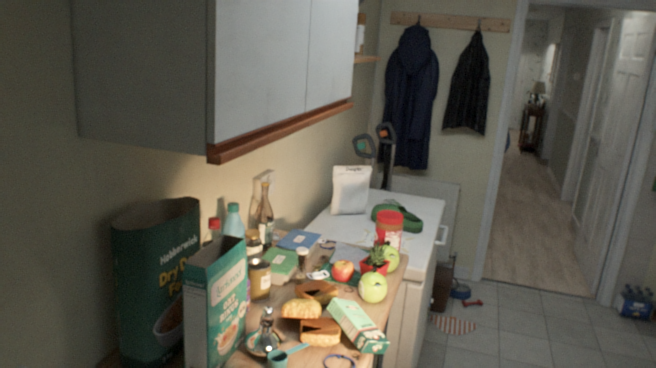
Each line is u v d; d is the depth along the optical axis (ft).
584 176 16.034
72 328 3.460
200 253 3.672
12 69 2.700
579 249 13.613
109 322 3.847
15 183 2.837
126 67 2.997
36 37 2.817
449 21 10.739
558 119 23.041
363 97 11.032
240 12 3.000
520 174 22.837
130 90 3.030
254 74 3.319
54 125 3.050
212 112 2.905
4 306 2.878
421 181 11.570
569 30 23.185
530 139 27.747
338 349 4.193
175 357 3.921
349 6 5.220
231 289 3.796
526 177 22.380
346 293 5.128
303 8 3.978
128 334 3.610
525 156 26.816
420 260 6.495
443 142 11.507
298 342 4.248
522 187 20.694
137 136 3.101
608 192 11.676
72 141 3.214
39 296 3.130
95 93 3.117
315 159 8.352
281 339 4.272
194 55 2.836
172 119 2.991
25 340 3.065
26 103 2.826
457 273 12.174
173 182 4.424
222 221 5.453
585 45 19.039
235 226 5.074
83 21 3.008
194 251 3.962
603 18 16.524
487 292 11.584
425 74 10.906
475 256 11.924
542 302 11.282
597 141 14.736
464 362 8.937
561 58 25.089
